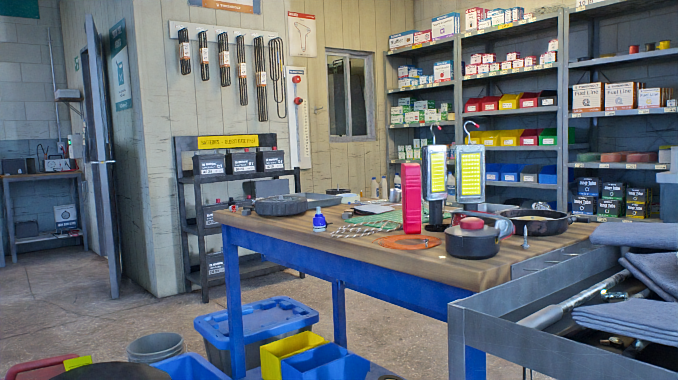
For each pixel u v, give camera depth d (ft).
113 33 12.266
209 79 12.018
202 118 11.966
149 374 4.116
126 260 13.592
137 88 11.205
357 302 10.684
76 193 18.260
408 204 4.003
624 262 2.986
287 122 13.470
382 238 4.010
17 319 10.523
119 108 12.524
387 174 15.887
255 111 12.845
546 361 1.961
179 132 11.636
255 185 12.259
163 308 10.830
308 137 13.867
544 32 12.781
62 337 9.416
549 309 2.434
